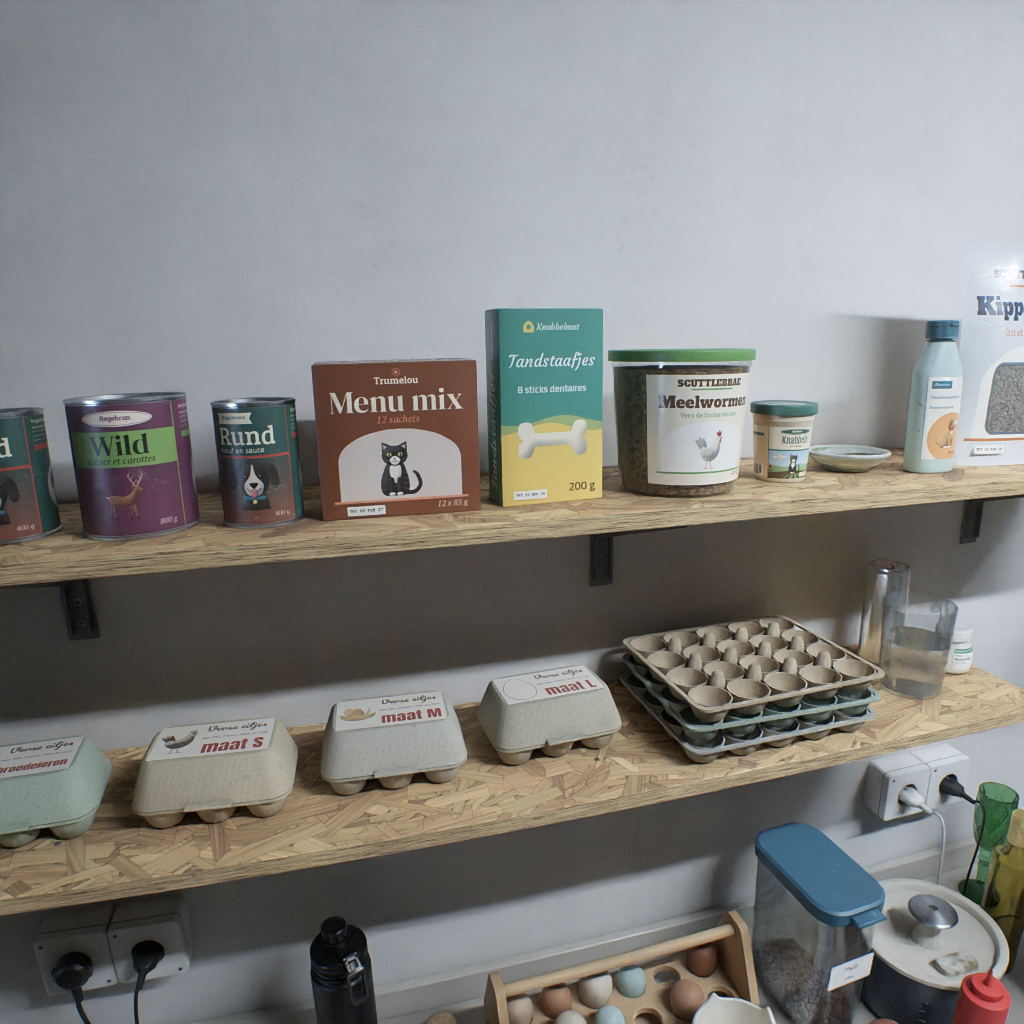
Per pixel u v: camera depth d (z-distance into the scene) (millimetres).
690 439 681
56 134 668
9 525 578
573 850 1018
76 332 712
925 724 833
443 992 993
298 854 642
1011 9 904
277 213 737
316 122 727
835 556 1022
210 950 905
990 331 818
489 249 802
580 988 948
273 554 576
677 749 801
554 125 789
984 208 960
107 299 713
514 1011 910
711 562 969
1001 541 1104
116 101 675
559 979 891
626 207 831
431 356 812
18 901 583
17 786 629
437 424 641
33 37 644
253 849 647
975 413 843
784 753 786
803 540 1001
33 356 706
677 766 768
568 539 906
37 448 590
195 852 642
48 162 672
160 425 585
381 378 621
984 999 802
